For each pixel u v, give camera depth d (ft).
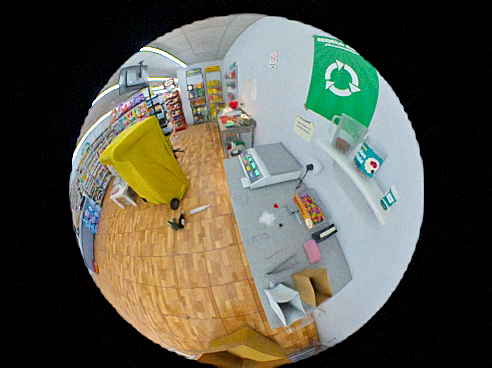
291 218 1.967
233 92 6.529
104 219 3.918
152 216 4.731
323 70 0.803
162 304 2.150
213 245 4.135
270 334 1.739
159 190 3.832
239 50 2.841
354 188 1.219
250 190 2.359
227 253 3.963
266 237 1.766
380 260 0.591
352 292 0.928
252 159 2.553
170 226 4.502
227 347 0.714
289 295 0.777
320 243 1.639
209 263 3.678
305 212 1.834
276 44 1.072
